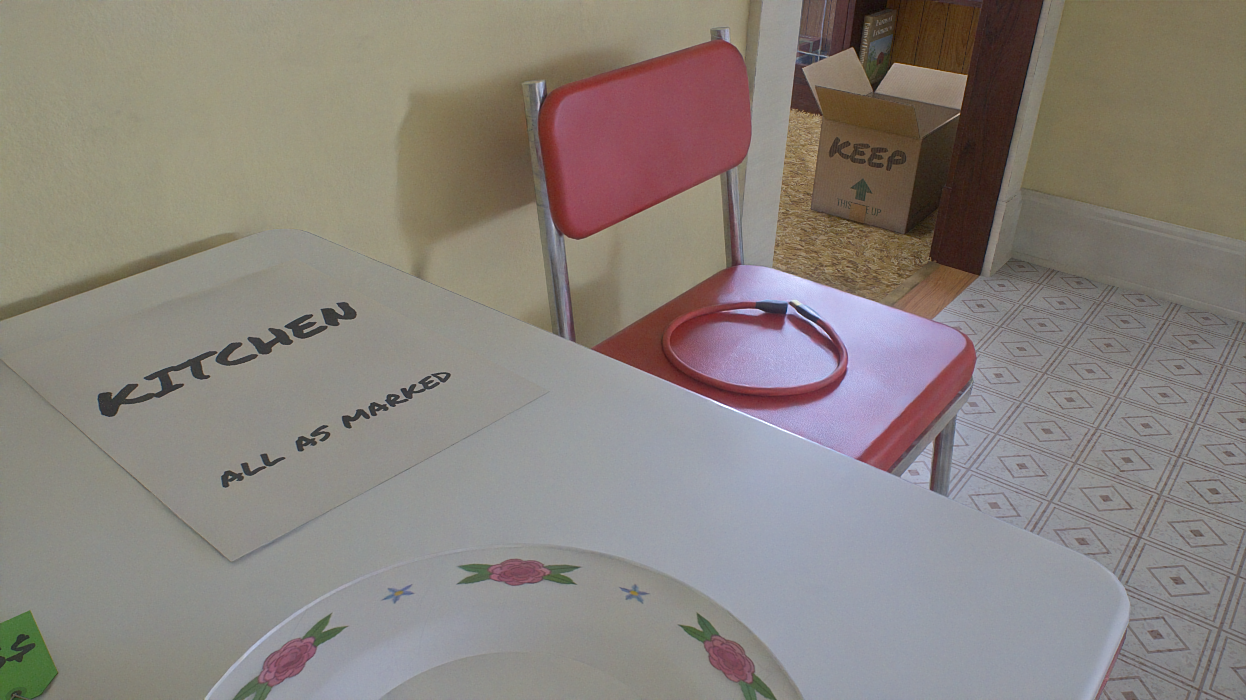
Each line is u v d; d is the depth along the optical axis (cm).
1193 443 198.3
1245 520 177.7
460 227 98.8
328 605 35.2
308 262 72.2
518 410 56.3
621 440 54.1
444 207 96.2
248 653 33.1
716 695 32.7
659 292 133.8
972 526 48.7
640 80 94.5
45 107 64.3
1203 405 210.9
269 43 75.6
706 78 103.0
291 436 53.4
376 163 87.7
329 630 34.3
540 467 51.8
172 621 41.7
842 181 290.6
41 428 53.4
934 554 46.9
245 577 44.1
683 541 47.1
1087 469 189.6
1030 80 237.9
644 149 96.6
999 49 238.7
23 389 56.6
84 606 42.3
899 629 42.6
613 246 121.5
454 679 34.1
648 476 51.4
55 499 48.3
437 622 35.2
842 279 260.3
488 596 36.2
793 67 139.5
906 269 266.0
